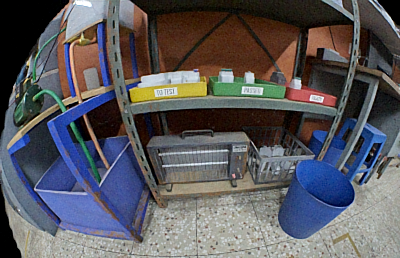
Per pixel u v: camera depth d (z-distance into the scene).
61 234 0.412
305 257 0.472
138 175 0.636
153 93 0.364
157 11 0.393
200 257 0.489
